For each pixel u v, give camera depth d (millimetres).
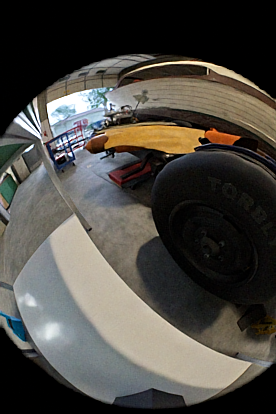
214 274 489
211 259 471
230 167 158
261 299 202
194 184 256
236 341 373
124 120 1171
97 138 629
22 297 291
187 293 638
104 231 870
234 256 318
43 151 241
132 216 949
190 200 331
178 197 356
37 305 314
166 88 775
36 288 374
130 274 704
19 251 692
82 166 1583
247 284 273
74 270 478
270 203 119
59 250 529
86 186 1211
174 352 284
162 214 503
